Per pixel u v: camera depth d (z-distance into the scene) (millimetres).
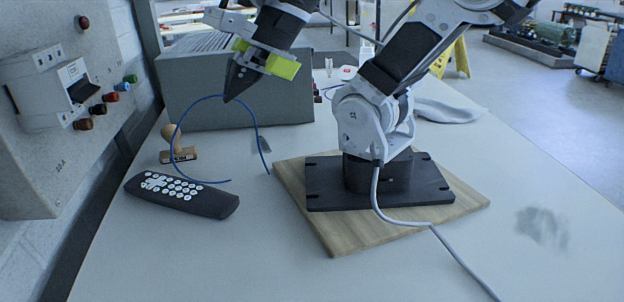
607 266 313
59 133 336
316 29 6238
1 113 243
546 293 294
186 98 592
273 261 359
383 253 365
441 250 363
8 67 235
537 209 413
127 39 728
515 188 457
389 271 341
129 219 422
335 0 6184
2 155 254
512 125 2375
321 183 453
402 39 303
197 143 609
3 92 247
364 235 375
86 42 405
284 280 335
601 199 419
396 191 430
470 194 432
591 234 361
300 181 473
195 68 561
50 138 317
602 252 332
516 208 418
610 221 377
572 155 1966
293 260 360
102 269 341
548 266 326
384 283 327
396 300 307
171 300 309
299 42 601
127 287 321
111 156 609
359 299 311
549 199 430
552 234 369
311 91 614
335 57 4189
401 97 375
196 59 551
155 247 377
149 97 863
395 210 411
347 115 383
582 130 2281
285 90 607
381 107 364
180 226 411
